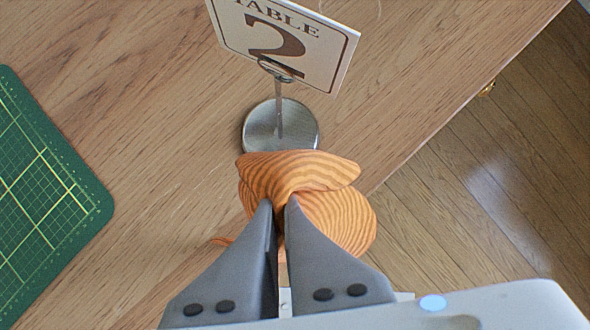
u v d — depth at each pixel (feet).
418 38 1.453
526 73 4.381
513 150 4.273
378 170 1.393
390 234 4.124
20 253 1.301
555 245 4.175
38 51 1.396
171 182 1.363
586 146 4.317
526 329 0.217
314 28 0.570
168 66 1.407
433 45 1.452
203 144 1.381
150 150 1.372
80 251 1.324
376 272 0.335
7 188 1.324
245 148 1.365
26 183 1.329
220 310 0.304
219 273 0.365
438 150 4.239
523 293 0.249
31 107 1.360
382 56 1.439
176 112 1.389
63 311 1.298
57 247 1.310
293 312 0.305
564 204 4.230
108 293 1.313
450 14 1.469
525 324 0.221
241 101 1.402
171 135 1.380
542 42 4.437
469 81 1.442
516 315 0.230
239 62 1.417
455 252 4.128
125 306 1.310
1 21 1.405
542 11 1.491
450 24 1.465
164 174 1.365
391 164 1.397
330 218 0.694
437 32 1.459
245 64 1.417
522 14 1.485
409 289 4.070
